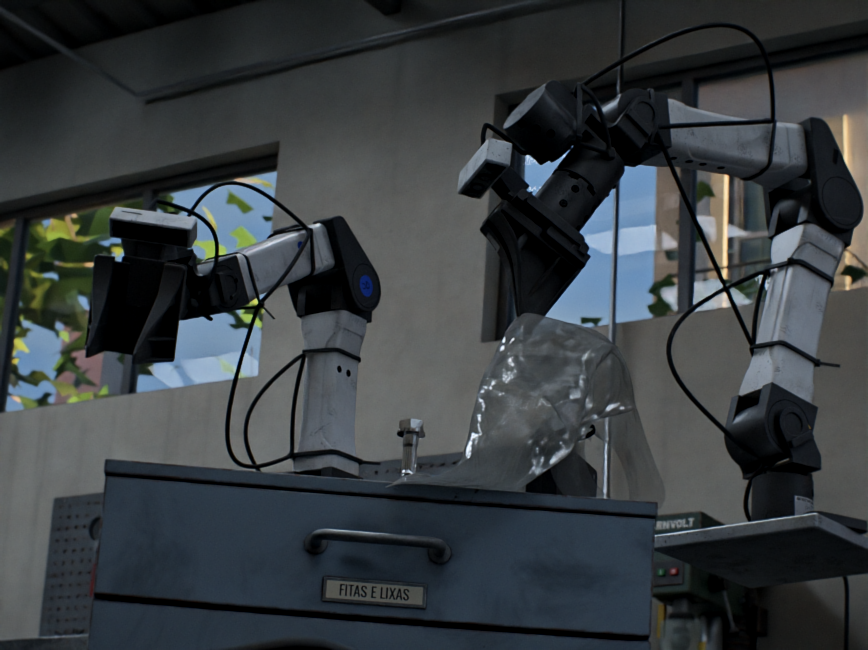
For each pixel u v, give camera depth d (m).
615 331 6.069
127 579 1.923
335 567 1.941
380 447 6.415
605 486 5.907
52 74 7.728
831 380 5.700
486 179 2.123
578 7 6.552
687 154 2.215
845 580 2.275
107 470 1.955
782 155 2.273
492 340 6.405
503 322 6.425
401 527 1.957
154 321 2.223
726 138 2.244
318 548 1.942
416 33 6.864
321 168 6.892
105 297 2.246
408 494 1.968
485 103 6.623
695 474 5.828
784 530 2.061
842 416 5.649
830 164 2.282
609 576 1.955
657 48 6.347
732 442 2.198
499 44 6.669
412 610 1.932
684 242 6.179
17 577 7.028
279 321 6.779
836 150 2.291
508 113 6.667
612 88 6.488
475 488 1.976
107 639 1.904
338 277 2.608
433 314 6.469
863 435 5.599
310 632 1.919
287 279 2.530
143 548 1.934
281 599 1.927
